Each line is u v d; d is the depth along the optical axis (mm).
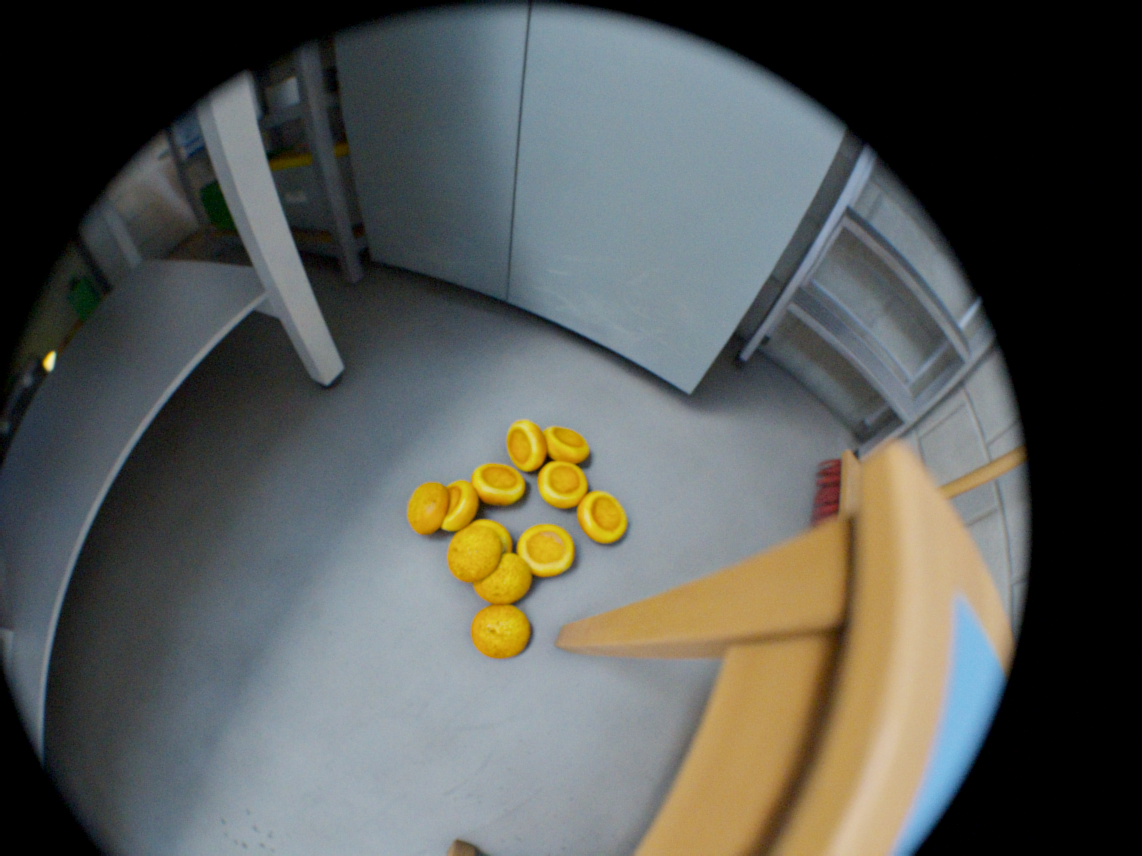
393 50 148
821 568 75
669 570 510
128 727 341
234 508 508
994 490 166
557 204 375
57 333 510
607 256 418
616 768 411
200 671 412
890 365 444
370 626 464
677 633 151
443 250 553
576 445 524
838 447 632
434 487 477
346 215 535
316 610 465
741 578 118
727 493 560
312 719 412
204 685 405
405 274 723
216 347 643
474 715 432
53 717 262
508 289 580
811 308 449
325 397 586
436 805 384
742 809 62
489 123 278
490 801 390
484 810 385
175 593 449
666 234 336
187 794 324
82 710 314
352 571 487
